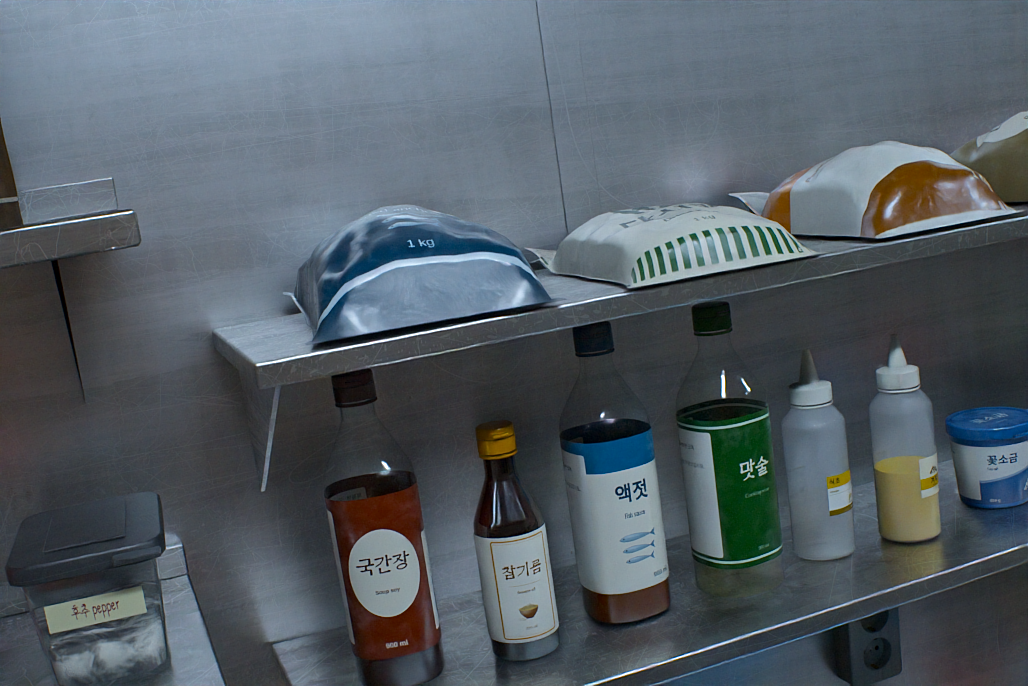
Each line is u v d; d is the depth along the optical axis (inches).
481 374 46.71
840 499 44.61
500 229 46.33
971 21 53.06
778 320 51.14
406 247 35.39
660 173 48.44
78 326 41.32
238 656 44.56
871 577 42.83
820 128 50.85
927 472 44.94
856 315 52.52
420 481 46.32
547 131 46.56
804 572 44.29
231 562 44.10
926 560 43.58
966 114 53.49
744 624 40.52
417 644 38.96
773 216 46.46
